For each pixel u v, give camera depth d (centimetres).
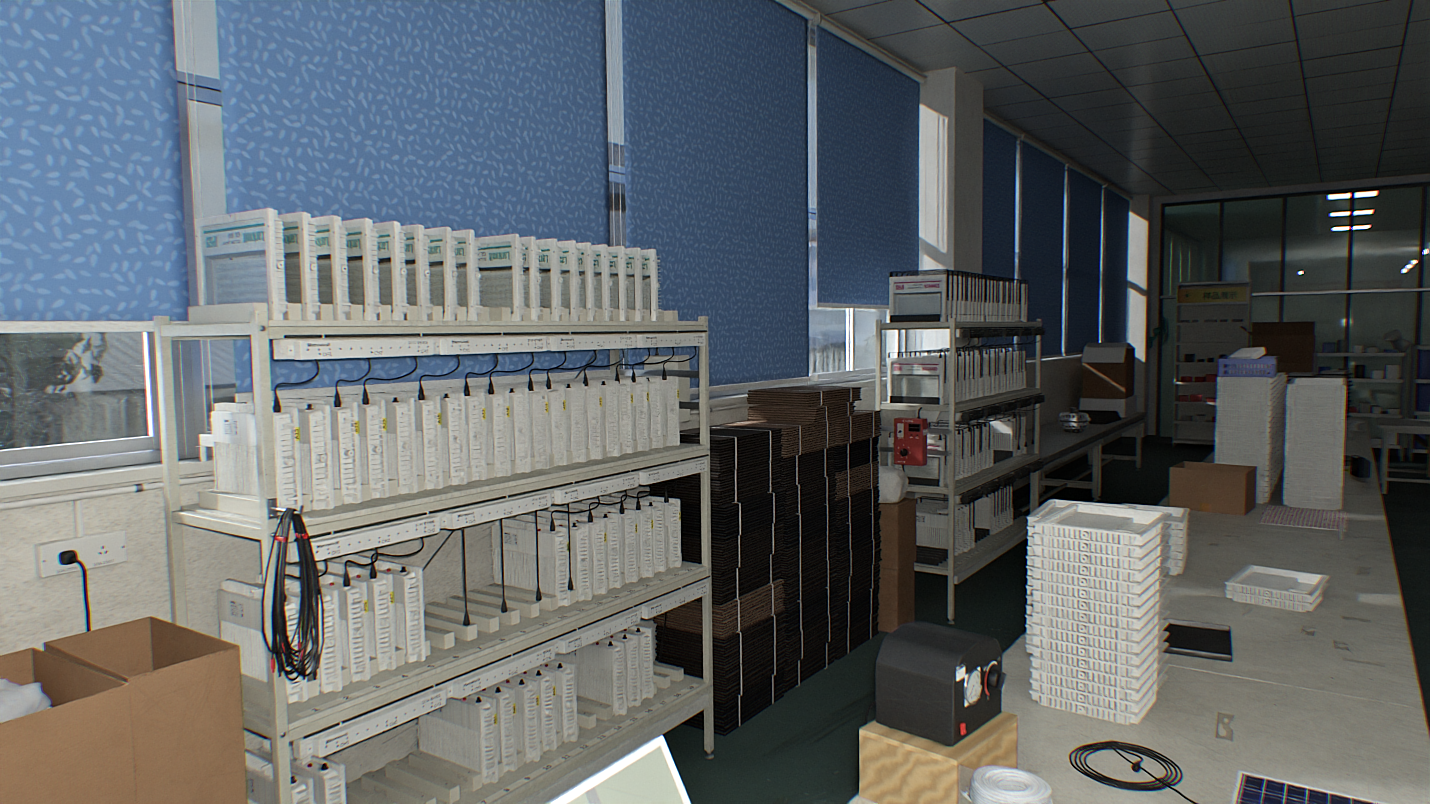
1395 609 342.9
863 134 616.9
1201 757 227.6
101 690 206.1
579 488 309.1
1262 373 551.5
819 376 606.7
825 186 574.7
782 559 451.8
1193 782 215.2
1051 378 1055.0
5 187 224.6
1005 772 209.5
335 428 252.7
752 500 419.7
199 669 215.6
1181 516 402.1
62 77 233.7
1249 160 1091.1
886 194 650.6
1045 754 230.4
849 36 585.9
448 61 333.0
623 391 351.1
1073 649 253.9
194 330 237.0
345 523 241.7
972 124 720.3
